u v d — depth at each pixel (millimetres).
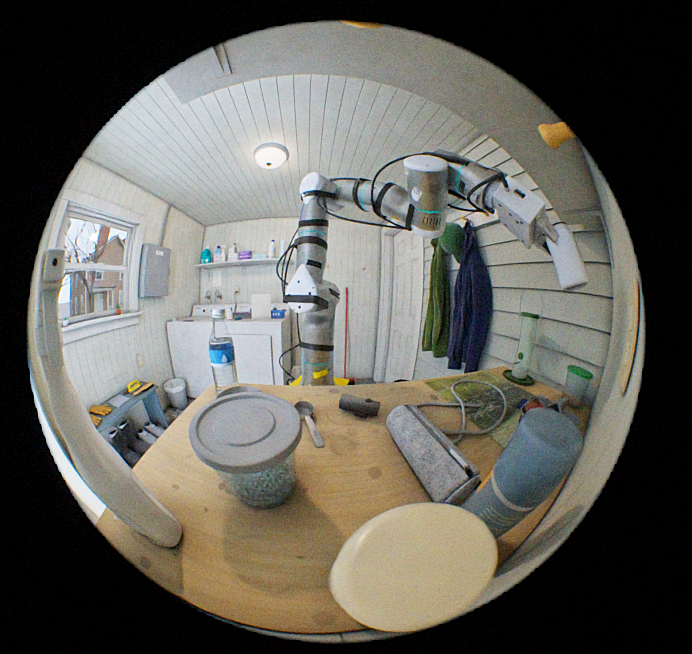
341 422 316
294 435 137
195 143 444
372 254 2250
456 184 237
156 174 507
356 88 276
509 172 323
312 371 639
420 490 154
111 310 617
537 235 145
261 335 1507
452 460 140
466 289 749
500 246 564
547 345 352
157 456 133
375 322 2429
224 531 78
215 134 449
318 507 140
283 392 416
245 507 121
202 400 320
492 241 602
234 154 712
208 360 1505
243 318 1738
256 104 322
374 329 2445
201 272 1983
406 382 491
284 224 2032
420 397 402
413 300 1711
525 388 349
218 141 523
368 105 394
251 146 680
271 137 635
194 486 121
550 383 318
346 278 2271
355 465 212
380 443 257
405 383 484
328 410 355
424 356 1315
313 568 60
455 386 438
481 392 383
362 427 301
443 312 999
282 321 1611
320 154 875
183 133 301
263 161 795
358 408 328
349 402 336
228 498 125
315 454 232
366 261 2259
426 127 467
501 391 353
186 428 221
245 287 2124
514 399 308
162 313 1300
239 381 1551
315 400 392
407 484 168
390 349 2274
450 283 998
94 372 392
